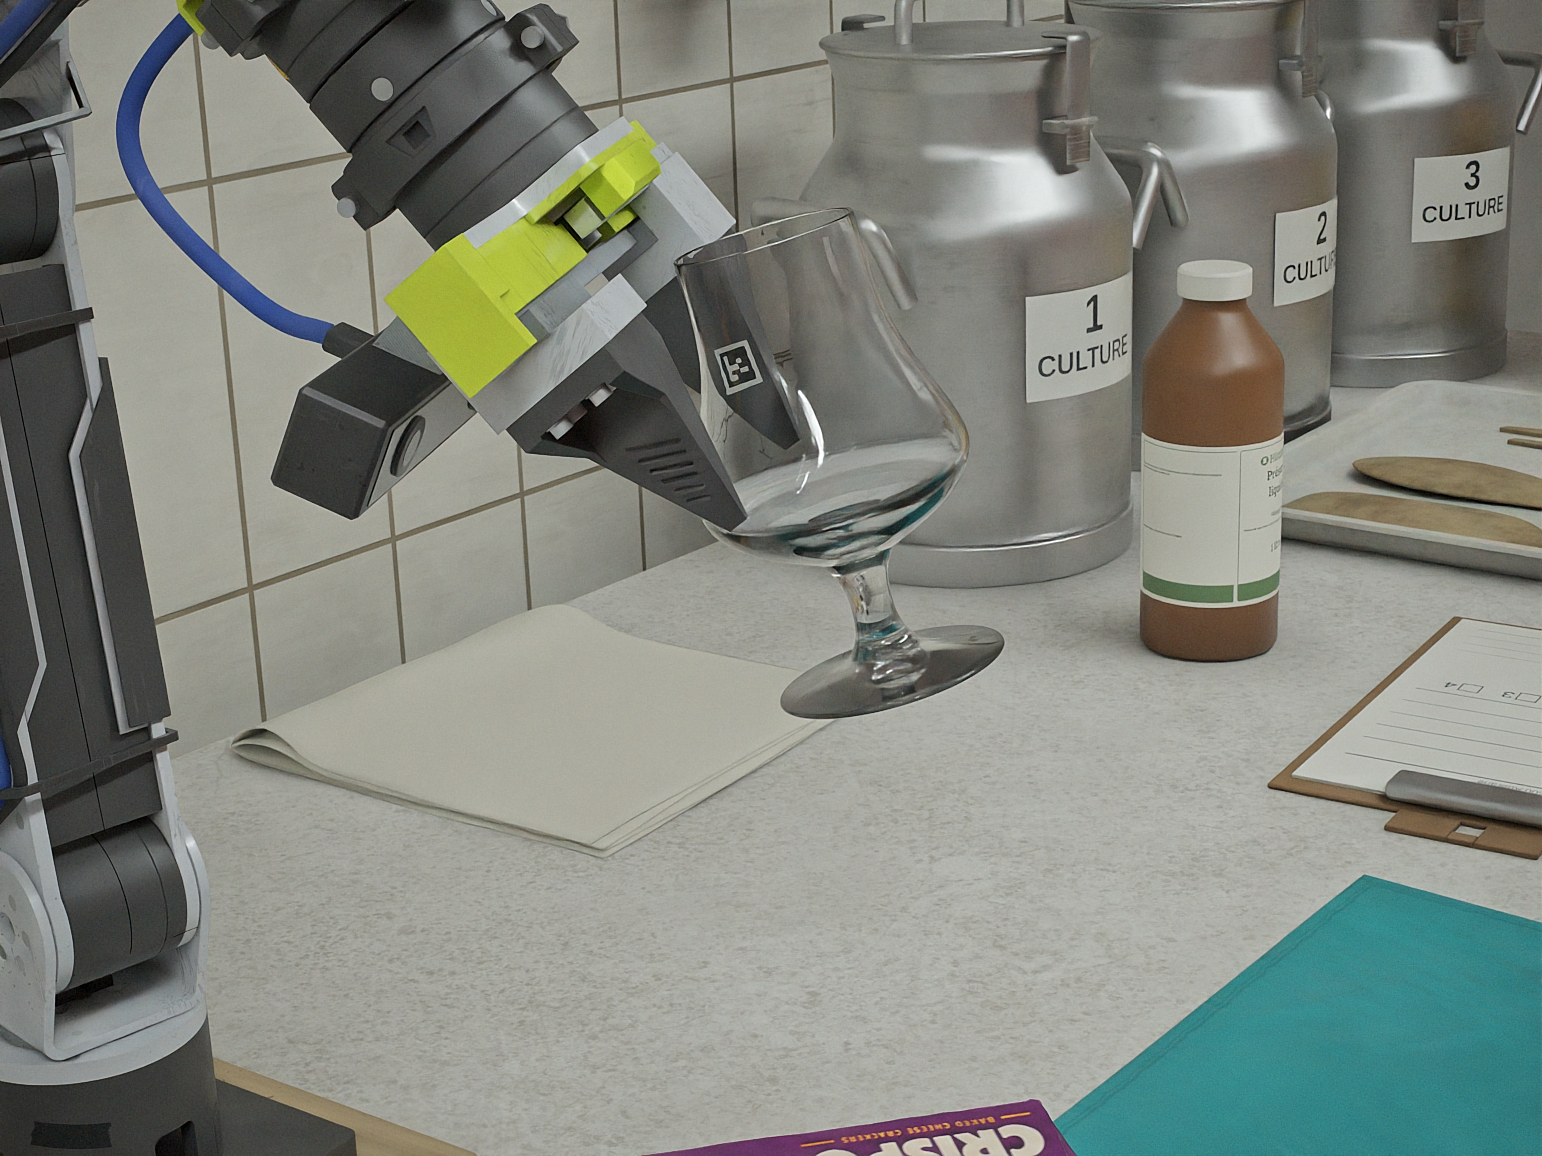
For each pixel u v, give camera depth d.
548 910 1.277
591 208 0.694
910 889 1.285
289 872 1.330
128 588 0.925
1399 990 1.164
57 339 0.904
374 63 0.679
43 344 0.900
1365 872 1.285
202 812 1.409
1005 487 1.709
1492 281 2.207
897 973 1.199
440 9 0.683
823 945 1.230
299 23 0.681
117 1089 0.949
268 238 1.550
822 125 1.954
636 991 1.191
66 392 0.908
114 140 1.450
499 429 0.657
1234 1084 1.089
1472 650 1.566
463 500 1.719
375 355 0.715
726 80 1.857
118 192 1.458
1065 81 1.682
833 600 1.714
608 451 0.677
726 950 1.228
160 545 1.525
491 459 1.733
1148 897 1.267
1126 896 1.269
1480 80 2.146
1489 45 2.184
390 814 1.398
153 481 1.513
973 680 1.562
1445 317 2.184
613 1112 1.087
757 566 1.789
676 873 1.313
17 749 0.889
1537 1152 1.029
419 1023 1.169
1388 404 2.066
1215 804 1.372
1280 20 1.914
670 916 1.266
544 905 1.282
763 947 1.230
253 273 1.545
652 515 1.875
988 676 1.568
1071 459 1.721
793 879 1.301
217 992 1.204
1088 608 1.681
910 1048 1.131
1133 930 1.233
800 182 1.944
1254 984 1.175
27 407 0.898
